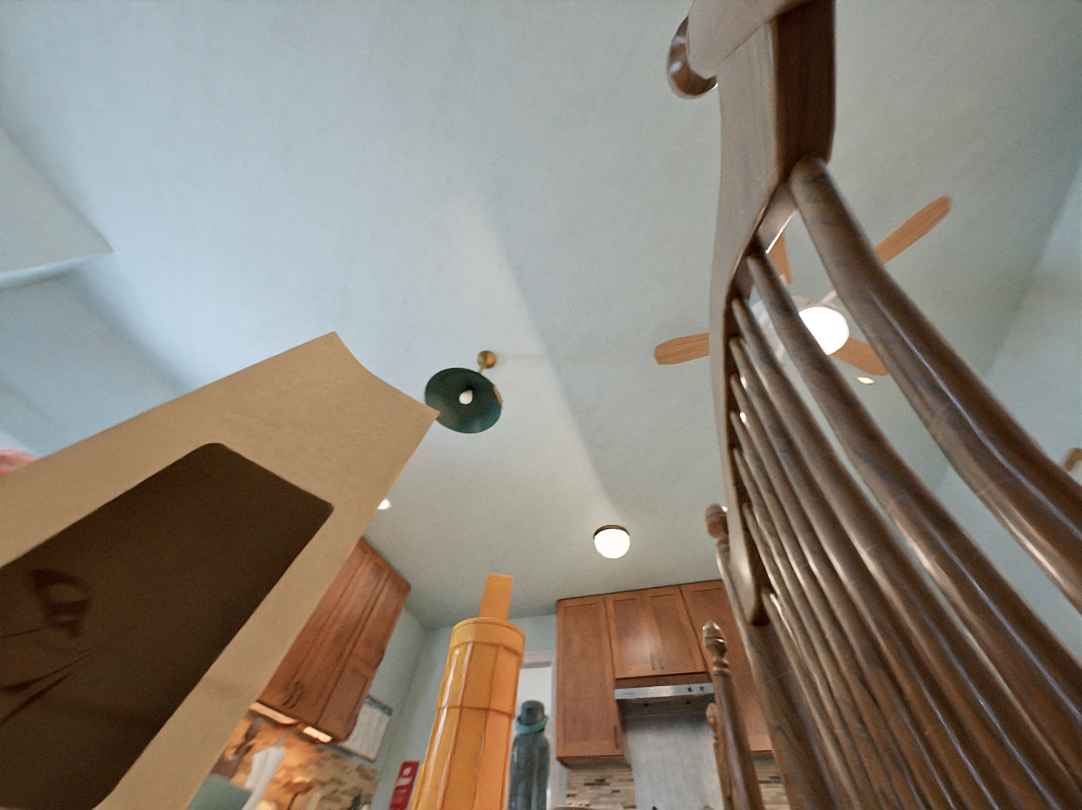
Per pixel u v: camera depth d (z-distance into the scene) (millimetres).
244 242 1529
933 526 72
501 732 333
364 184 1389
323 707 2075
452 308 1662
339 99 1244
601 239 1470
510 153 1315
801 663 187
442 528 2630
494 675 362
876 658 103
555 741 2485
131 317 1750
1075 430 1480
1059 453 1553
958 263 1471
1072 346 1423
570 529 2580
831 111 101
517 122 1262
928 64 1140
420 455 2212
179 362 1888
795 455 150
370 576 2685
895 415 1912
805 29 92
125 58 1204
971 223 1388
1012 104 1187
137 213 1479
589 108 1233
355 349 1805
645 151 1296
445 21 1125
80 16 1149
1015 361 1628
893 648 90
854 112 1213
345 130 1294
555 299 1620
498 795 301
